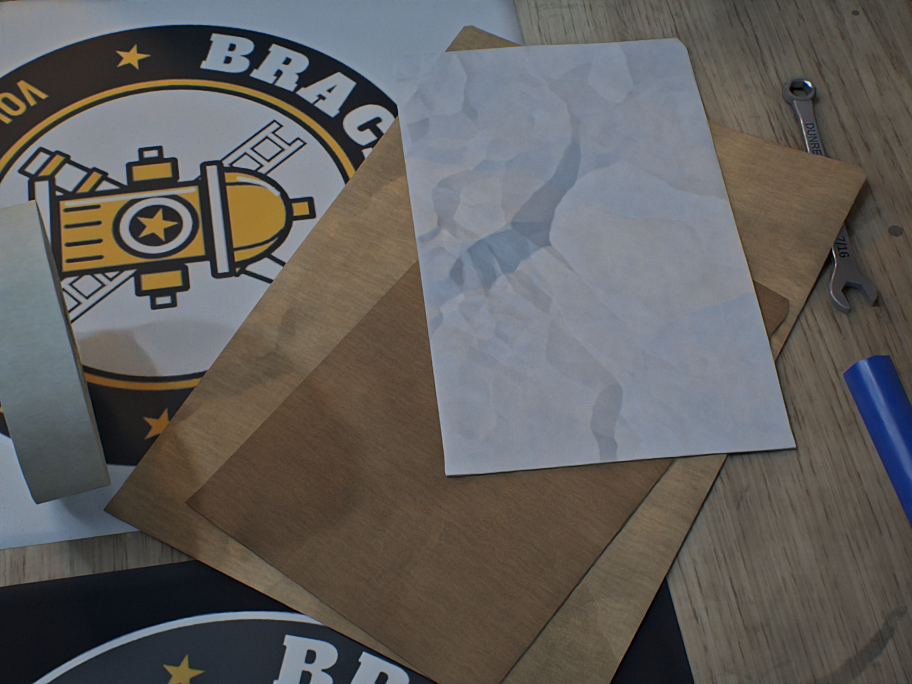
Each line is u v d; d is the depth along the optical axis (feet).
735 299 2.812
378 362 2.734
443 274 2.827
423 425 2.668
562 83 3.090
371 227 2.894
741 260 2.862
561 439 2.653
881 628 2.490
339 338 2.764
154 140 3.007
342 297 2.809
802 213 2.916
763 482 2.629
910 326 2.804
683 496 2.605
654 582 2.519
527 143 3.004
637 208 2.925
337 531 2.558
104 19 3.179
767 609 2.505
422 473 2.618
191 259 2.853
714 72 3.127
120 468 2.624
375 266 2.846
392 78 3.104
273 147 3.003
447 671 2.431
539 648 2.458
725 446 2.654
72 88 3.077
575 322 2.782
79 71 3.102
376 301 2.806
